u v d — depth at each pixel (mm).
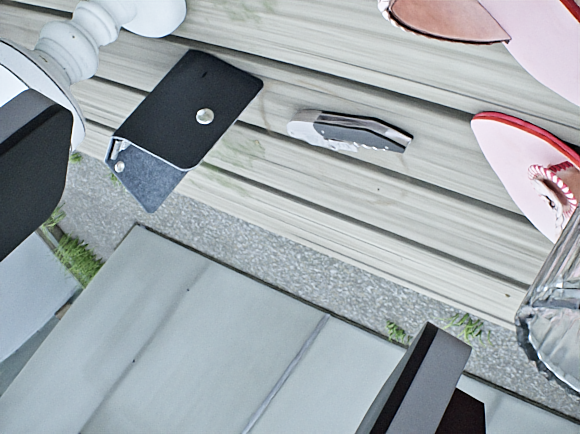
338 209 788
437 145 603
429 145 610
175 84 679
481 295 752
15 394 3745
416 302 2910
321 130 656
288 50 620
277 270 3501
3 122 104
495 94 516
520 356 2749
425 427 90
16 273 5297
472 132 564
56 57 603
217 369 3509
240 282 3754
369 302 3174
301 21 579
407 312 3031
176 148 649
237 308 3672
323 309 3544
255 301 3666
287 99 680
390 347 3327
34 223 120
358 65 582
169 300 3813
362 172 704
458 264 734
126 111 907
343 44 572
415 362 96
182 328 3695
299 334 3495
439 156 613
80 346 3806
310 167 754
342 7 539
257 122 744
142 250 4052
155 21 649
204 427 3354
